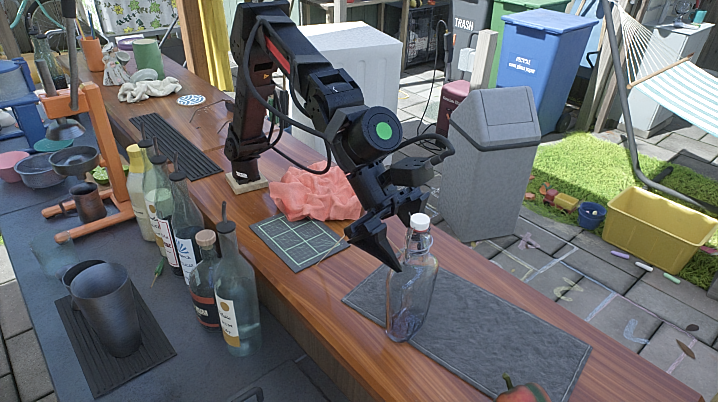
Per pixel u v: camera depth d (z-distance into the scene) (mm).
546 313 789
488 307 790
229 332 847
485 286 839
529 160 2391
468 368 686
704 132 4037
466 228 2542
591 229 2762
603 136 3884
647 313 2215
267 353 902
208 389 833
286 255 885
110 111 1430
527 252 2569
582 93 4495
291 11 4289
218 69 2625
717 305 2278
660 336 2100
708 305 2275
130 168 1071
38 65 1010
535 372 685
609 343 740
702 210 2993
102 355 880
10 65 1434
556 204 2903
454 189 2594
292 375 836
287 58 688
